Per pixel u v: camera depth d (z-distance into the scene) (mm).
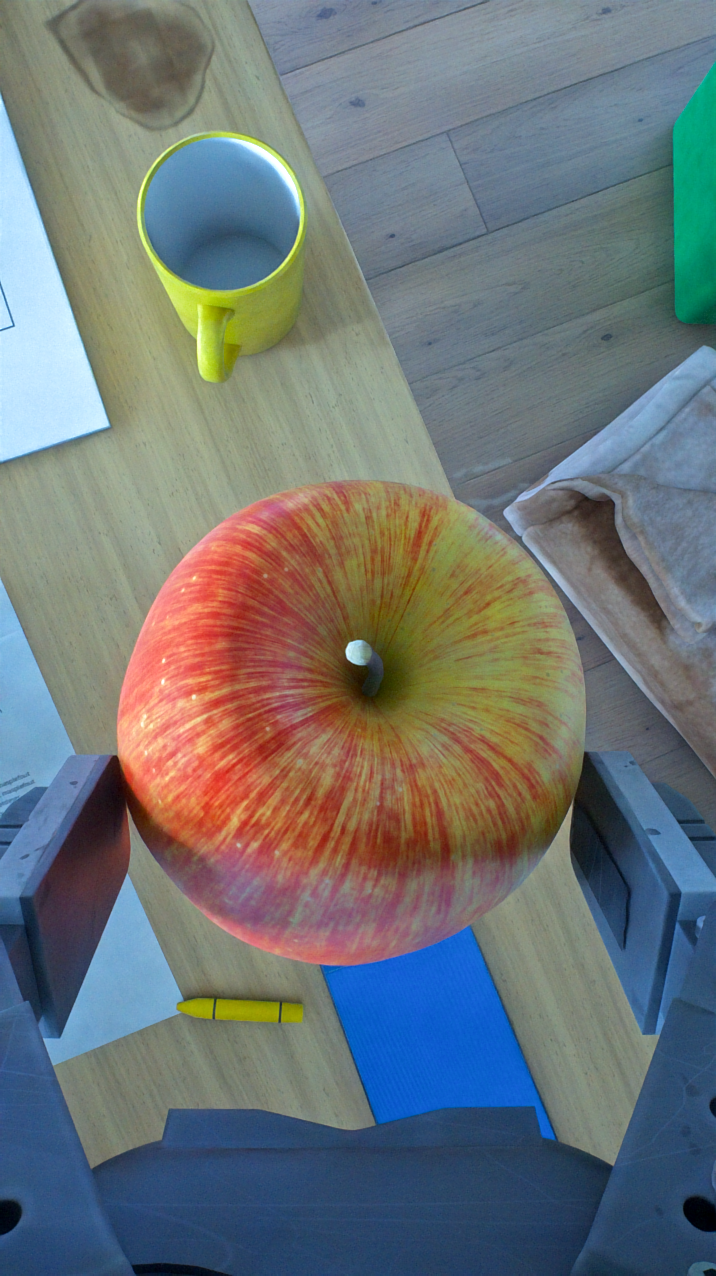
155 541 473
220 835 99
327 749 99
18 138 464
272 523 109
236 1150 62
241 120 471
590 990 493
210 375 408
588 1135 496
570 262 1238
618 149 1238
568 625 117
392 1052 476
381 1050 477
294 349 475
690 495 1105
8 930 91
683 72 1241
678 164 1217
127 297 469
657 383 1185
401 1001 476
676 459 1126
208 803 98
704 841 106
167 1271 53
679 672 1132
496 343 1234
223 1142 63
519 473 1241
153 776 104
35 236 461
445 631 112
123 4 465
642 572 1105
